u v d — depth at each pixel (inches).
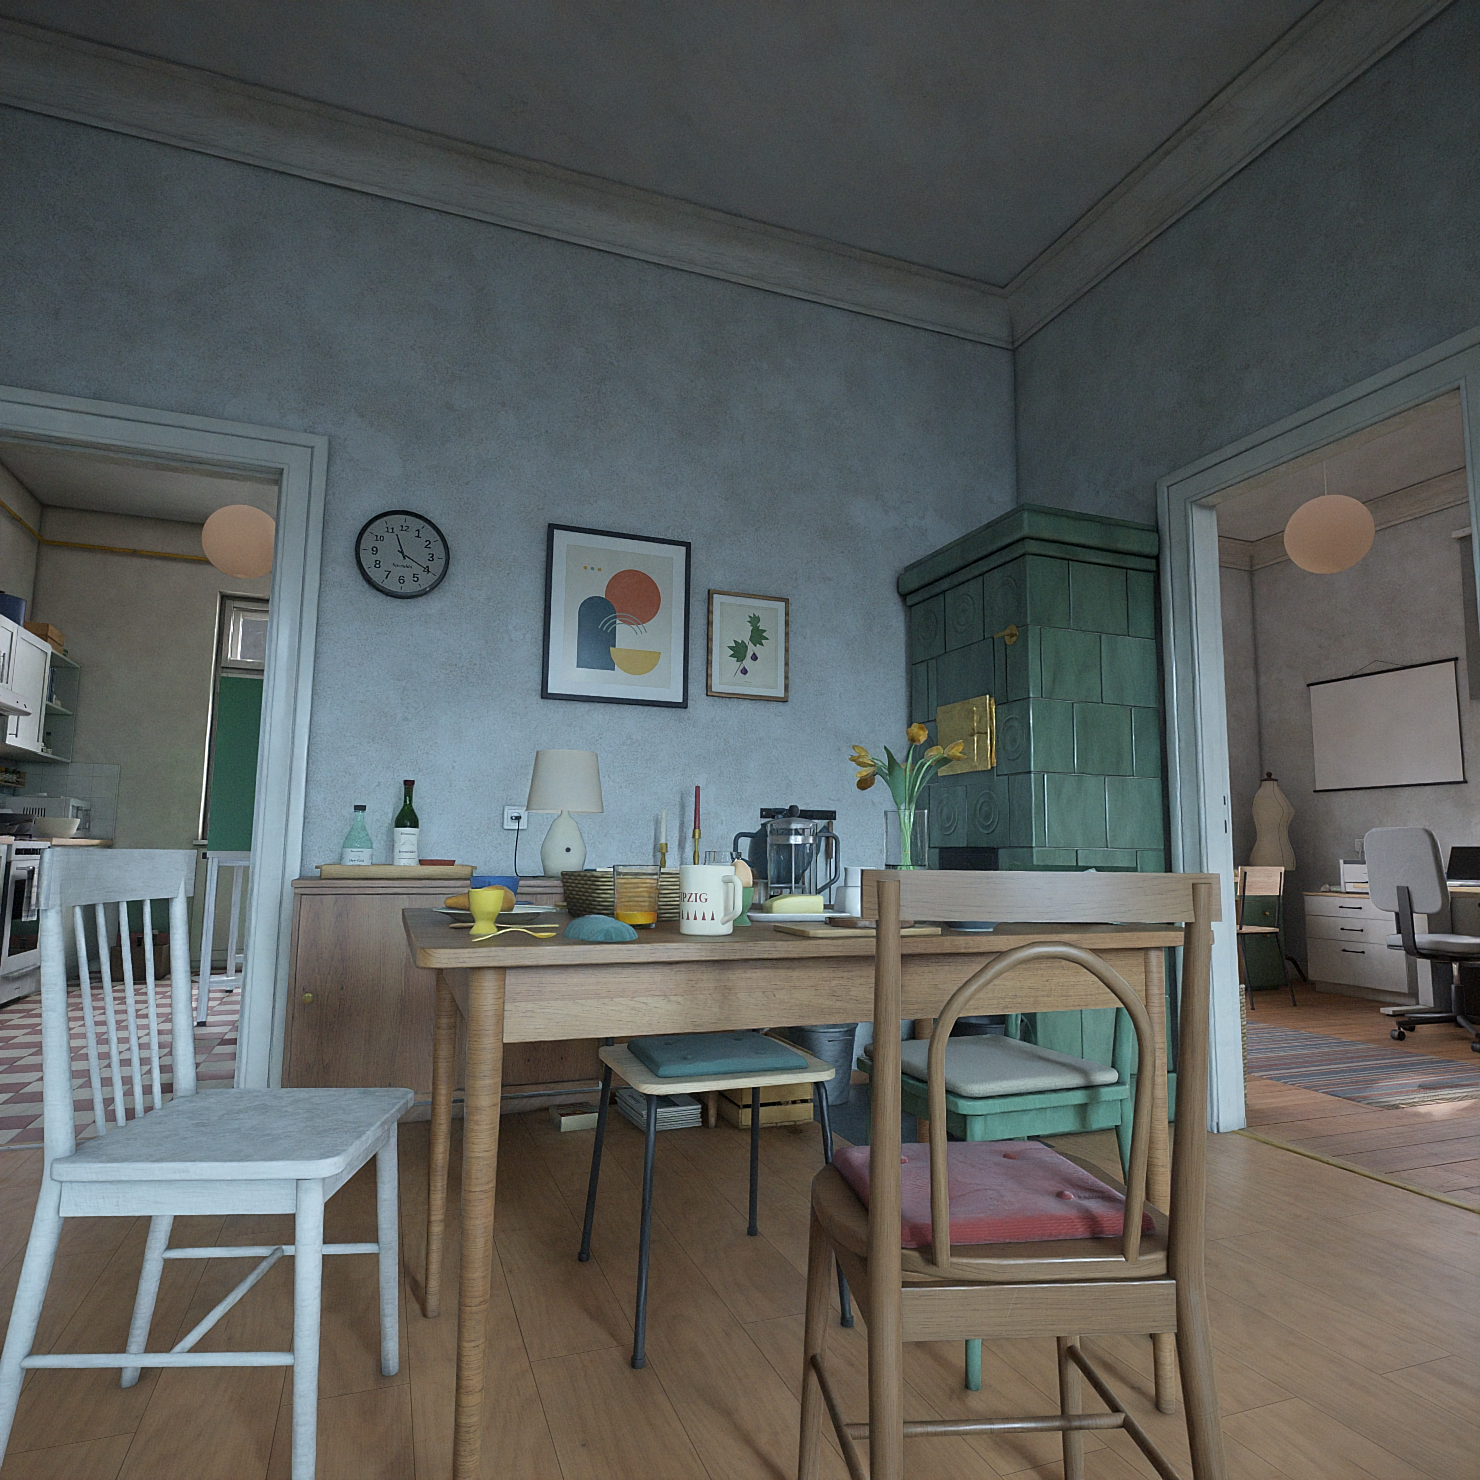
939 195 137.67
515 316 135.54
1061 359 155.44
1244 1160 107.71
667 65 115.55
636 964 49.26
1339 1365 64.10
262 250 124.07
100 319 116.40
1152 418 135.77
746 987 51.30
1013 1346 66.07
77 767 263.02
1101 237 144.15
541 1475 51.78
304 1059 101.42
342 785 120.79
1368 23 105.91
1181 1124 38.51
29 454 232.69
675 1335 67.01
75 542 268.77
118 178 118.77
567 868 122.08
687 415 143.68
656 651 137.22
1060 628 125.53
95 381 115.50
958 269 154.95
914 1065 69.02
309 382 124.46
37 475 245.82
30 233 114.64
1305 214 114.15
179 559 277.84
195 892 269.08
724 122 124.44
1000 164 131.37
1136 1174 38.35
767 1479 51.68
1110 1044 121.14
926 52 113.23
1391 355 103.20
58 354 114.37
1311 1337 67.83
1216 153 125.41
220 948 270.14
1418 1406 59.38
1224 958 121.69
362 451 125.97
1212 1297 73.85
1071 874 37.59
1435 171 99.80
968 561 135.12
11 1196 92.01
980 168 132.18
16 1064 147.64
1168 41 111.29
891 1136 37.12
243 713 189.54
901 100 120.46
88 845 248.23
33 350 113.47
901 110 122.08
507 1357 63.82
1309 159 114.04
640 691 135.73
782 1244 82.90
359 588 124.03
